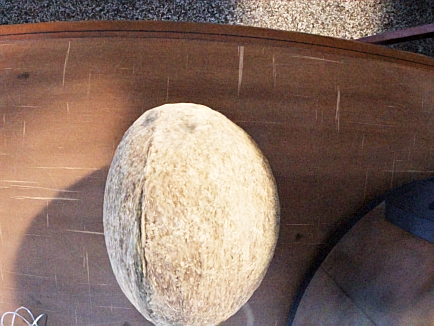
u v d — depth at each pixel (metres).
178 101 0.217
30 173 0.214
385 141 0.232
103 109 0.214
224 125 0.145
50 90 0.209
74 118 0.213
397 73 0.227
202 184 0.124
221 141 0.136
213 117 0.146
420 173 0.238
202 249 0.125
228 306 0.146
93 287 0.227
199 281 0.129
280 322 0.242
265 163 0.154
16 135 0.210
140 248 0.125
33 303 0.224
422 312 0.115
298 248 0.236
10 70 0.205
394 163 0.235
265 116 0.223
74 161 0.216
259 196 0.139
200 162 0.126
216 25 0.223
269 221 0.145
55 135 0.213
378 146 0.232
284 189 0.230
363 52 0.229
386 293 0.141
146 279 0.129
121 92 0.213
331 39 0.229
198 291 0.132
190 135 0.133
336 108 0.226
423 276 0.129
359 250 0.184
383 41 0.471
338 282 0.181
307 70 0.222
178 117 0.139
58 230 0.220
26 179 0.214
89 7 0.563
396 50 0.236
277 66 0.220
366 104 0.228
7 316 0.224
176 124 0.136
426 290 0.121
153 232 0.123
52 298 0.225
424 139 0.235
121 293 0.229
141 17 0.573
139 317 0.232
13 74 0.205
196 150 0.128
